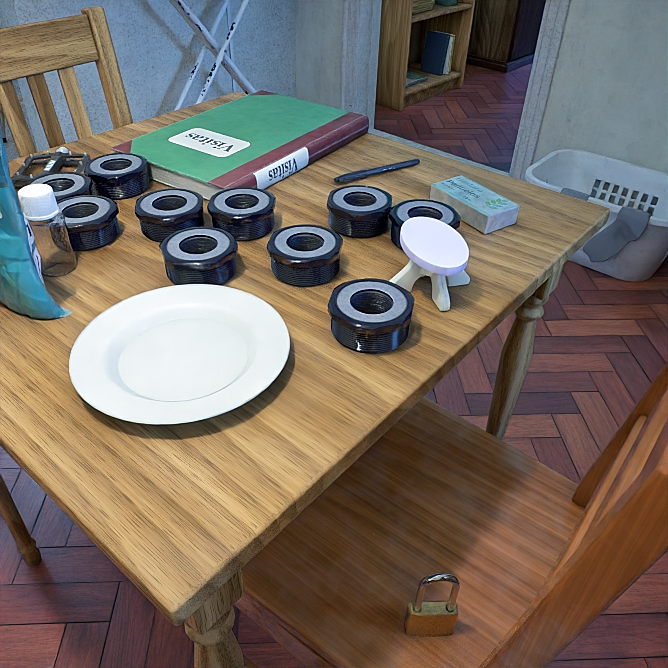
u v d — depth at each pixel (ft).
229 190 2.446
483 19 12.684
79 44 3.470
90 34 3.501
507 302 2.066
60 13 7.001
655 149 6.883
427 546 2.380
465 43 11.408
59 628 3.589
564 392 5.236
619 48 6.669
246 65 9.258
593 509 1.824
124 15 7.555
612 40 6.680
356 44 8.974
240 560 1.341
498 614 2.172
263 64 9.490
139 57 7.938
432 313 2.005
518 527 2.454
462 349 1.892
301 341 1.880
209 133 2.982
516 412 5.038
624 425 2.219
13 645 3.509
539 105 7.505
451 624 2.068
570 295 6.387
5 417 1.611
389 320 1.786
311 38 9.523
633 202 7.314
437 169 2.913
